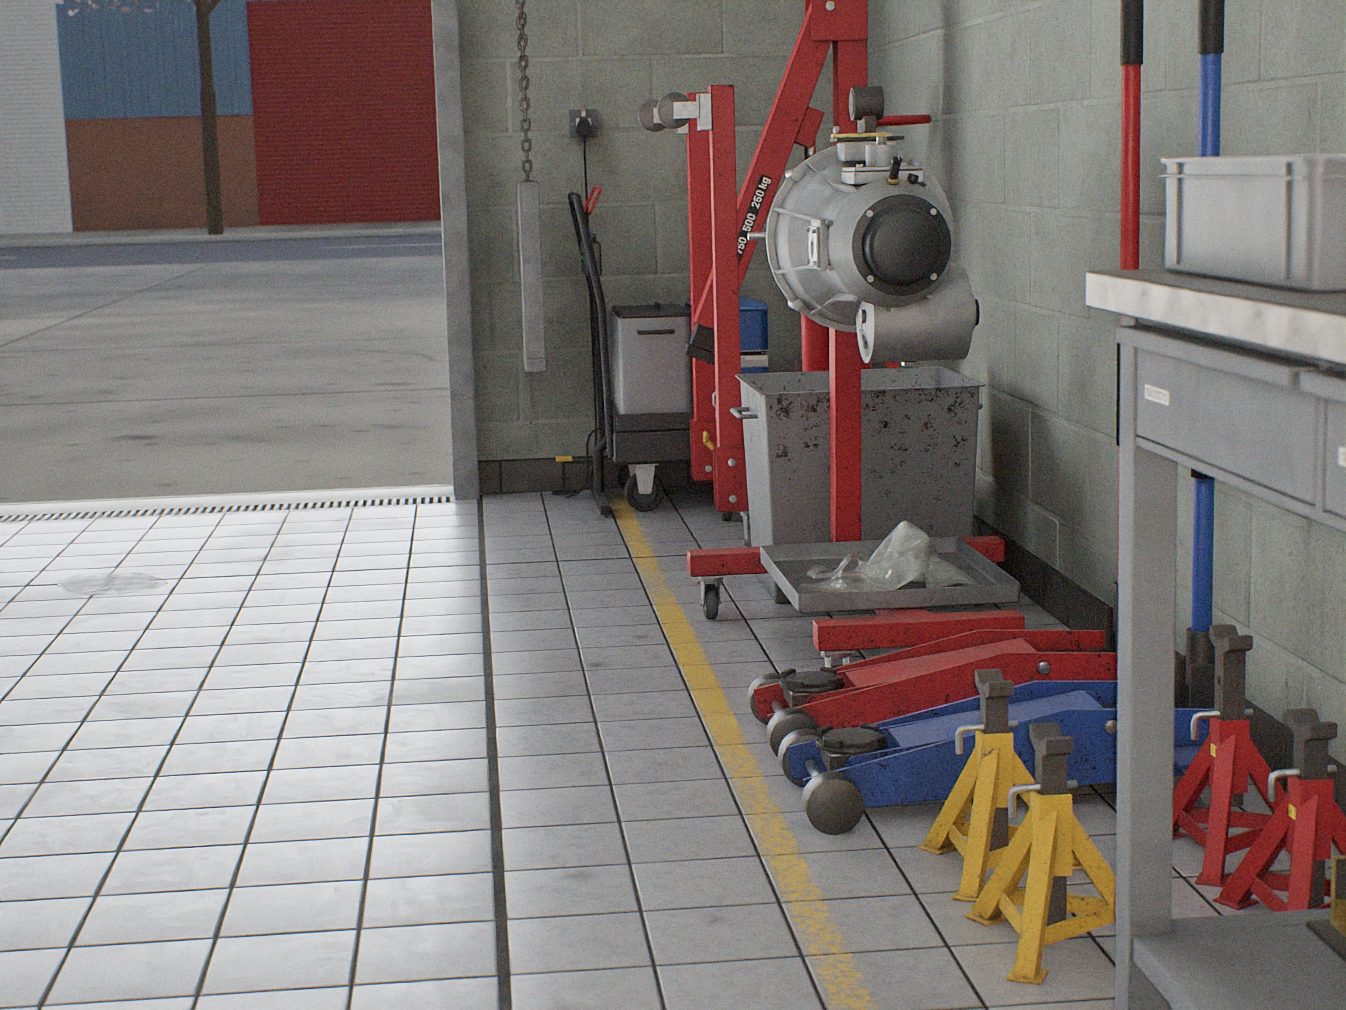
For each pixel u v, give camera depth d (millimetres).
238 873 3056
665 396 6032
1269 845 2748
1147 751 2262
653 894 2918
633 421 6013
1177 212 2138
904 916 2808
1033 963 2574
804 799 3160
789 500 4738
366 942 2767
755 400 4838
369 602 4934
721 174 5159
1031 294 4669
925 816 3227
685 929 2782
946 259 3914
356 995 2591
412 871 3042
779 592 4781
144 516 6265
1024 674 3592
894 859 3039
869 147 4029
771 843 3121
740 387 5252
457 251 6281
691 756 3588
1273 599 3316
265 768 3586
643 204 6412
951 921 2784
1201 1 3136
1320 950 2238
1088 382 4258
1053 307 4491
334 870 3055
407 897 2934
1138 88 3524
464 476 6396
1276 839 2737
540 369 6110
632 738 3710
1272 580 3317
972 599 3975
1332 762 3096
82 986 2645
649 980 2612
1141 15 3502
